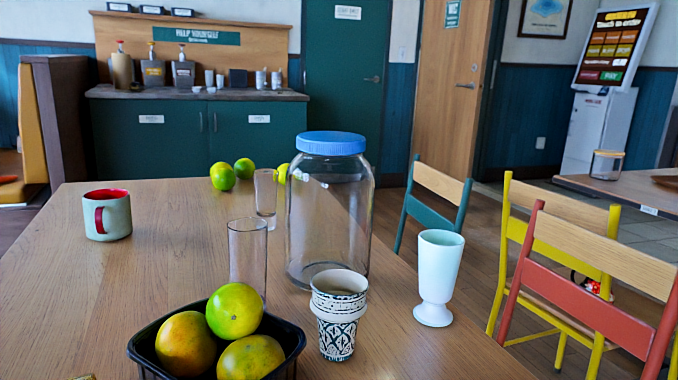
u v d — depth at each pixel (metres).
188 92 2.977
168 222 1.091
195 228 1.060
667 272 0.803
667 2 3.904
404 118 4.111
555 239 1.029
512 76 4.376
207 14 3.329
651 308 1.371
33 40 3.020
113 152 2.826
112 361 0.597
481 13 3.223
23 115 2.151
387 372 0.595
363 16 3.720
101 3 3.096
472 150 3.447
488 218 3.527
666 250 3.047
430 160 3.936
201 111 2.932
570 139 4.464
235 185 1.426
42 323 0.674
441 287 0.680
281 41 3.542
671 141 4.021
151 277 0.821
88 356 0.605
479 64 3.275
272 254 0.936
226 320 0.536
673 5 3.861
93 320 0.685
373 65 3.867
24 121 2.159
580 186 1.629
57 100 2.236
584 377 1.758
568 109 4.721
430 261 0.671
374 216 3.464
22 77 2.109
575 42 4.511
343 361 0.613
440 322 0.696
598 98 4.155
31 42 3.019
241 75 3.372
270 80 3.597
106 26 3.128
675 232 3.397
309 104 3.773
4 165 2.651
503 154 4.605
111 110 2.758
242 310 0.540
